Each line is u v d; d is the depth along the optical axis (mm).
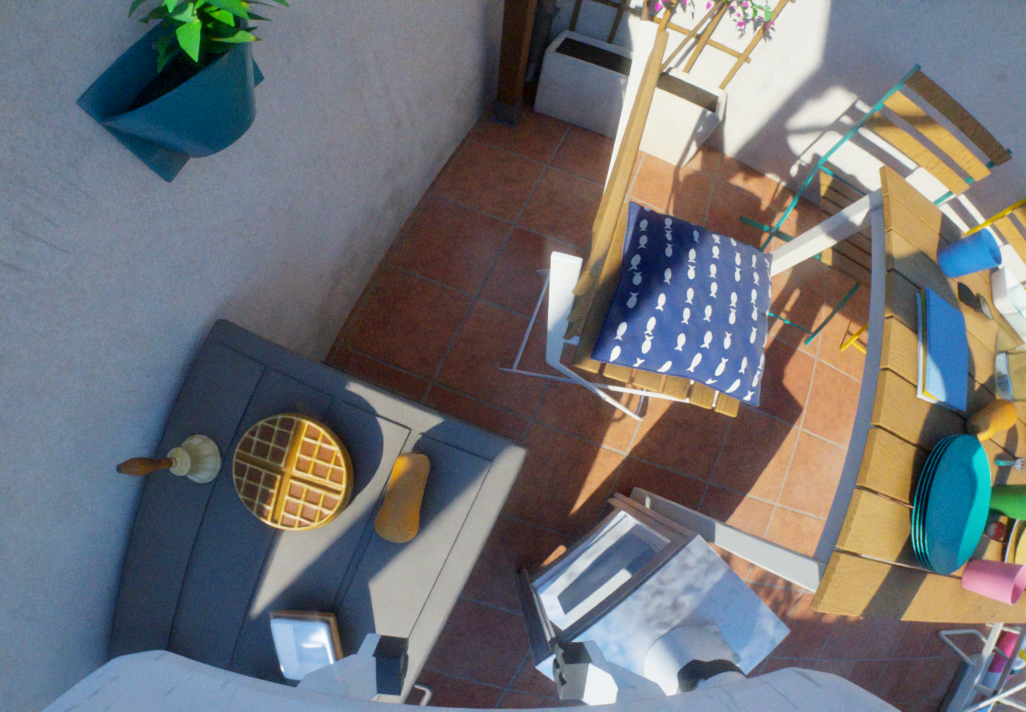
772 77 915
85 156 230
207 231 454
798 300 1233
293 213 628
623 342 586
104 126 230
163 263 401
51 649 269
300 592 454
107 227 296
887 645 1000
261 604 442
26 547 256
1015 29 300
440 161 1155
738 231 1261
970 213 895
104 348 352
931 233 452
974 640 1019
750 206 1292
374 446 506
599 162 1258
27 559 255
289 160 542
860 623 1016
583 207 1214
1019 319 417
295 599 450
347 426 508
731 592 583
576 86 1097
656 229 620
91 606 370
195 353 533
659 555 629
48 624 274
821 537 412
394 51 610
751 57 883
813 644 990
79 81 180
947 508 334
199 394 493
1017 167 616
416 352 1077
